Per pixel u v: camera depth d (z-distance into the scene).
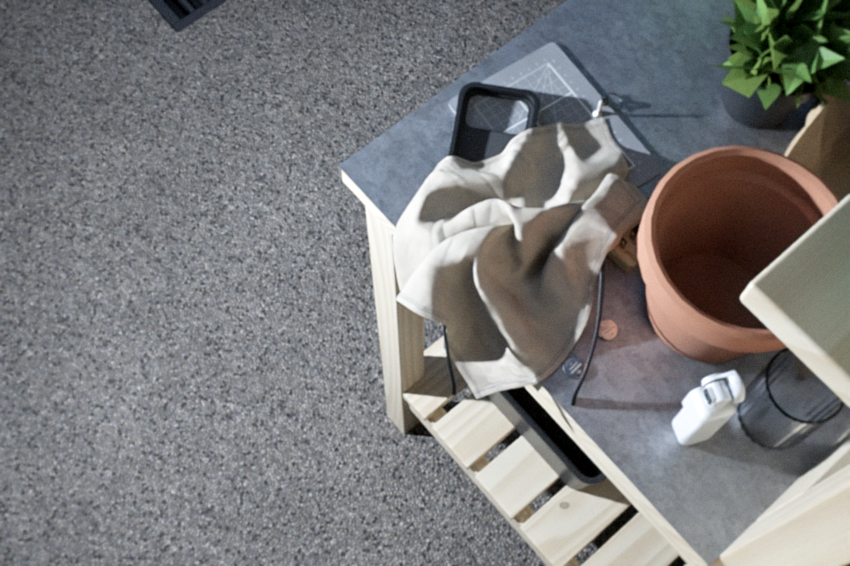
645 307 0.965
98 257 1.920
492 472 1.527
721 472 0.905
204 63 2.089
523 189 0.993
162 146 2.013
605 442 0.915
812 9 0.897
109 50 2.100
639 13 1.096
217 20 2.130
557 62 1.067
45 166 1.994
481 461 1.554
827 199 0.848
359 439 1.789
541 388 0.945
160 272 1.909
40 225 1.945
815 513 0.670
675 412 0.926
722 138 1.037
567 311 0.946
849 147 1.018
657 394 0.932
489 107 1.045
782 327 0.539
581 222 0.928
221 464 1.770
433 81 2.075
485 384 0.989
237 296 1.891
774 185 0.883
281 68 2.085
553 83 1.057
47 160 1.999
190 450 1.779
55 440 1.784
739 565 0.847
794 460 0.909
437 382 1.581
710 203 0.910
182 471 1.765
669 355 0.947
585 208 0.937
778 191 0.881
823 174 1.020
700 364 0.944
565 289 0.941
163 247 1.929
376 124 2.035
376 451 1.781
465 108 1.038
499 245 0.949
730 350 0.871
